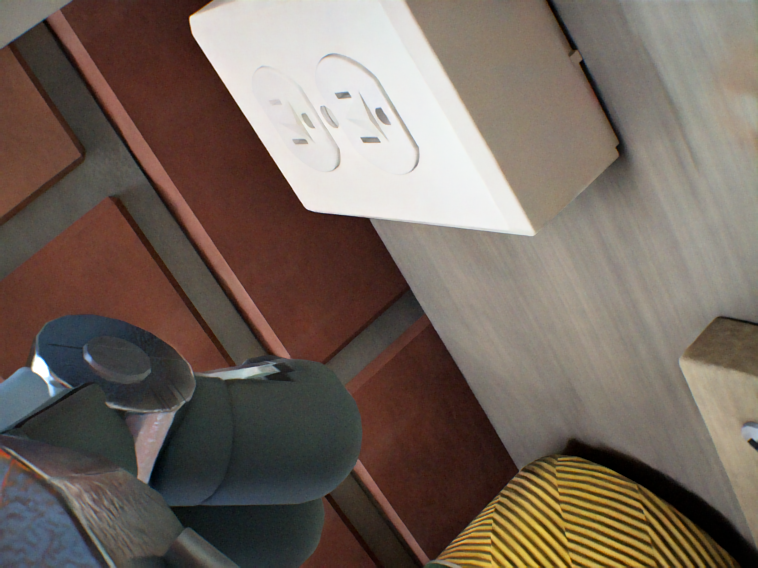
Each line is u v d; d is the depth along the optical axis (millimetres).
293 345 392
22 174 332
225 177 368
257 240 378
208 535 116
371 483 422
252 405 102
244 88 292
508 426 417
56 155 337
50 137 335
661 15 204
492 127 222
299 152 290
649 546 319
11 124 327
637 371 308
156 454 95
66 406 86
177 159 358
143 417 91
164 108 353
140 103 348
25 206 337
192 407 98
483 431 447
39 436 81
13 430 80
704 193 231
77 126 342
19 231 337
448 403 435
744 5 185
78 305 348
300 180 306
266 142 307
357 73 234
